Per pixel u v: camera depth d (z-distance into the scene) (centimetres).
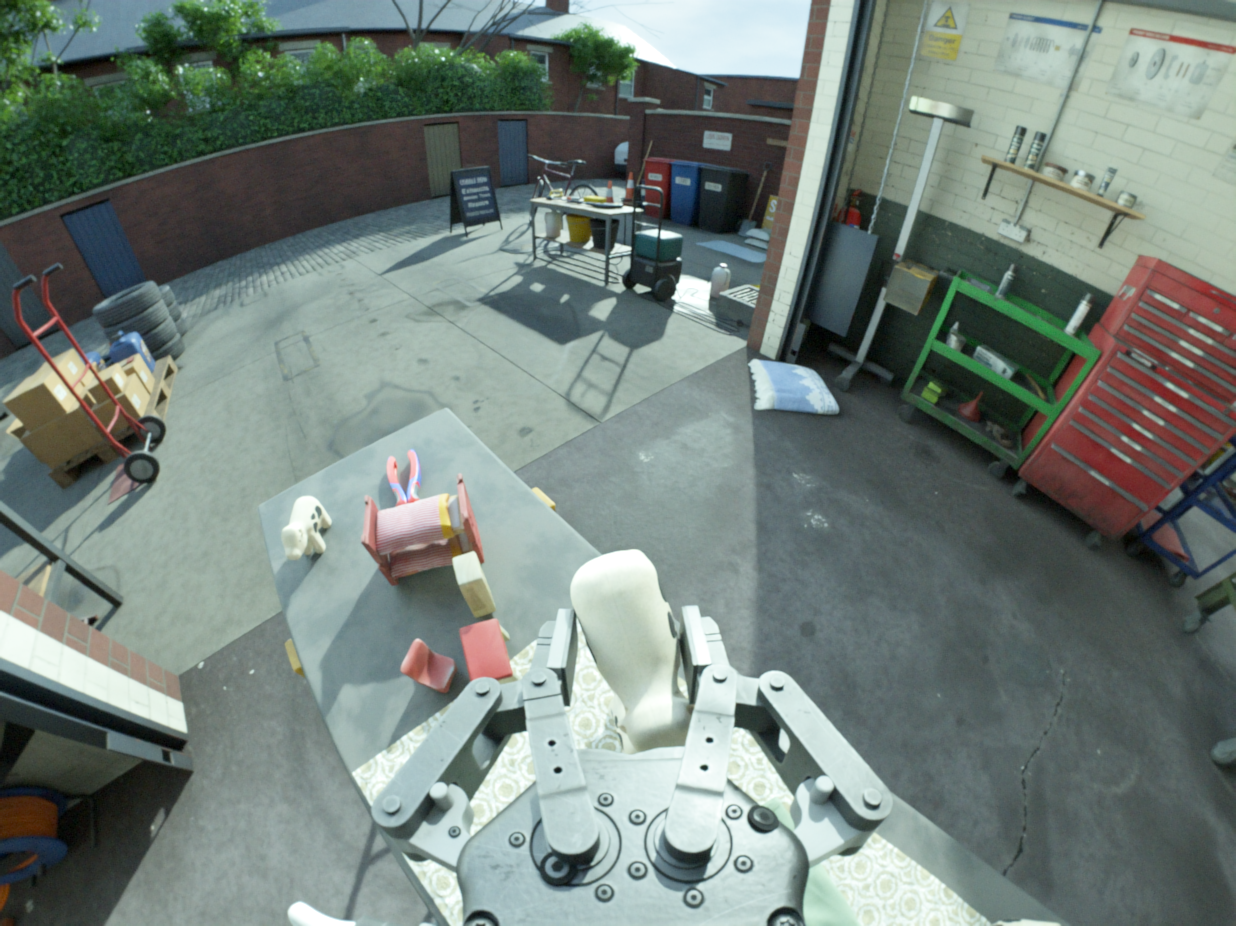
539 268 360.1
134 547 115.6
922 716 92.9
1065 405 130.3
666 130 549.6
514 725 11.9
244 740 77.6
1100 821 57.1
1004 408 184.1
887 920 19.5
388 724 32.7
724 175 462.2
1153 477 99.7
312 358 234.1
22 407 104.1
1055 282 134.3
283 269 427.9
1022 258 142.5
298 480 153.6
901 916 19.5
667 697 14.0
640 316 280.9
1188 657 86.2
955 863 22.0
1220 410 72.7
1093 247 112.6
